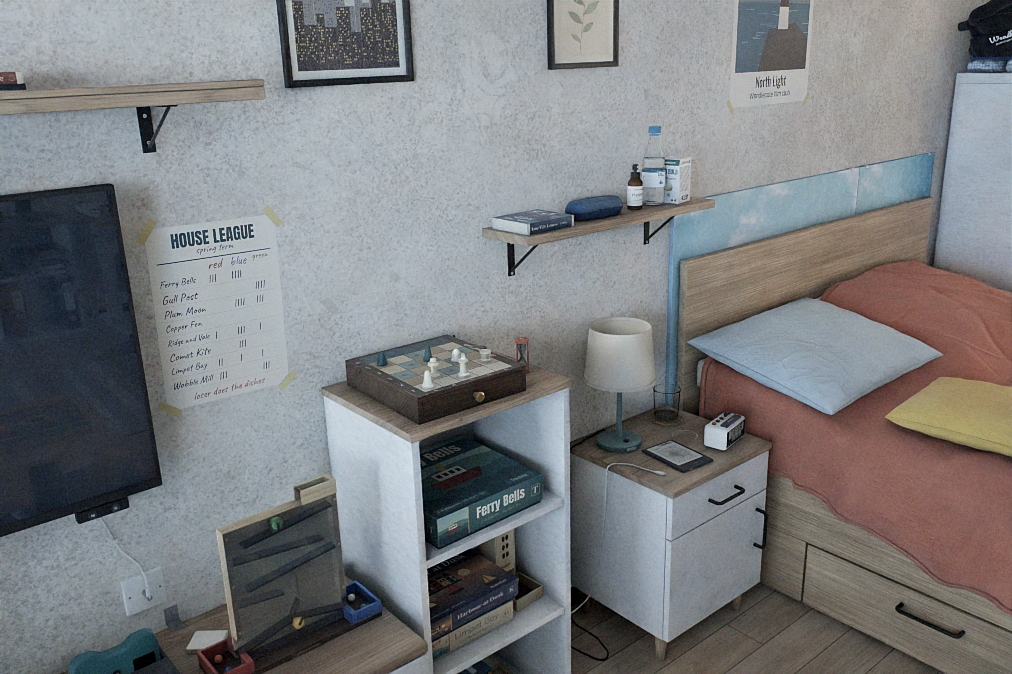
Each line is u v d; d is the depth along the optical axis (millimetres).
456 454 2071
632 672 2369
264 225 1763
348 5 1773
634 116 2387
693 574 2334
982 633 2195
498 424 2132
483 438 2195
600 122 2309
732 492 2371
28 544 1602
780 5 2695
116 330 1532
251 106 1694
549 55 2138
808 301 2878
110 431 1563
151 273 1639
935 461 2212
